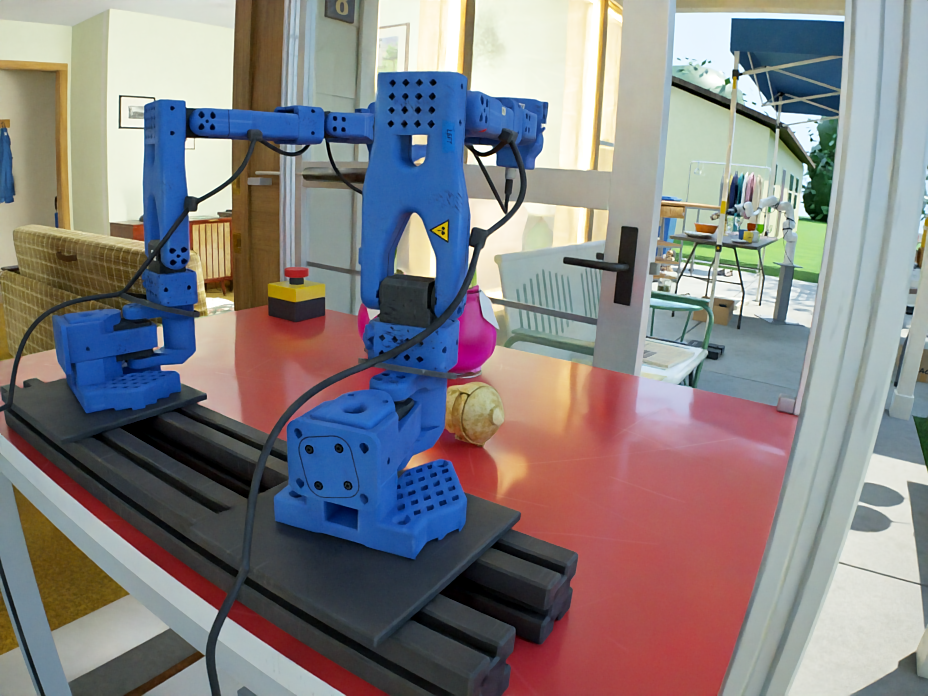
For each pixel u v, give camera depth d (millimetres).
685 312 5671
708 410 670
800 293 7356
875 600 1591
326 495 306
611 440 582
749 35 3598
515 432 592
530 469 517
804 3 2954
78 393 470
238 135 507
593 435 592
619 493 481
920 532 1945
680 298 2764
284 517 331
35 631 729
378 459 291
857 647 1404
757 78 4779
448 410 534
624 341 943
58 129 4834
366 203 357
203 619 335
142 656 1314
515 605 321
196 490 374
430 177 340
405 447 338
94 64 4472
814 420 141
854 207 127
